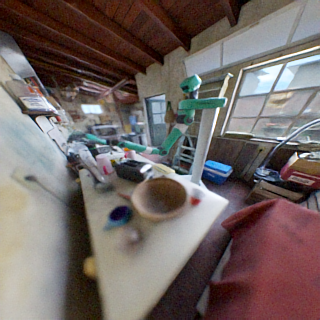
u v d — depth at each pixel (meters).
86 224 0.764
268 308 0.228
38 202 0.441
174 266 0.324
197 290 0.708
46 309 0.258
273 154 1.258
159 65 2.002
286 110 2.933
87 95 4.846
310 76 3.041
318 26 0.802
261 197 1.204
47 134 1.170
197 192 0.541
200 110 1.807
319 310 0.225
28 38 1.585
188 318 0.613
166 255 0.350
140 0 0.966
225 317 0.297
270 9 0.920
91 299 0.408
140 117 6.154
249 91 5.478
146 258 0.346
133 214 0.501
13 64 1.355
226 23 1.144
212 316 0.362
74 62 2.328
